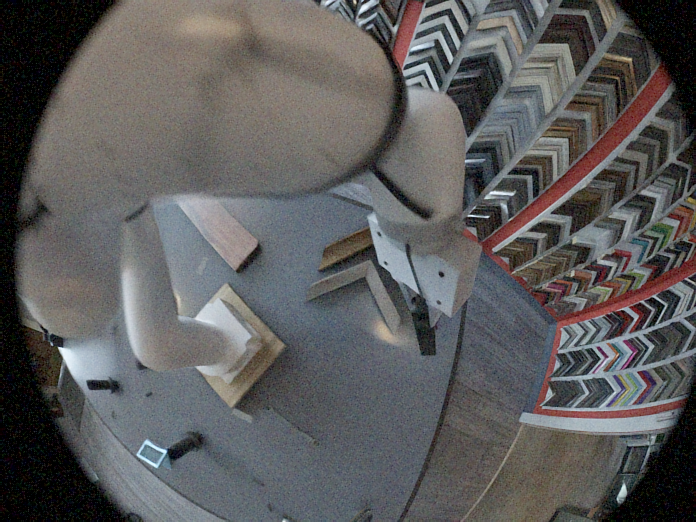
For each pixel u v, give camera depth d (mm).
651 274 501
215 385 352
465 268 164
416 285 234
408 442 395
